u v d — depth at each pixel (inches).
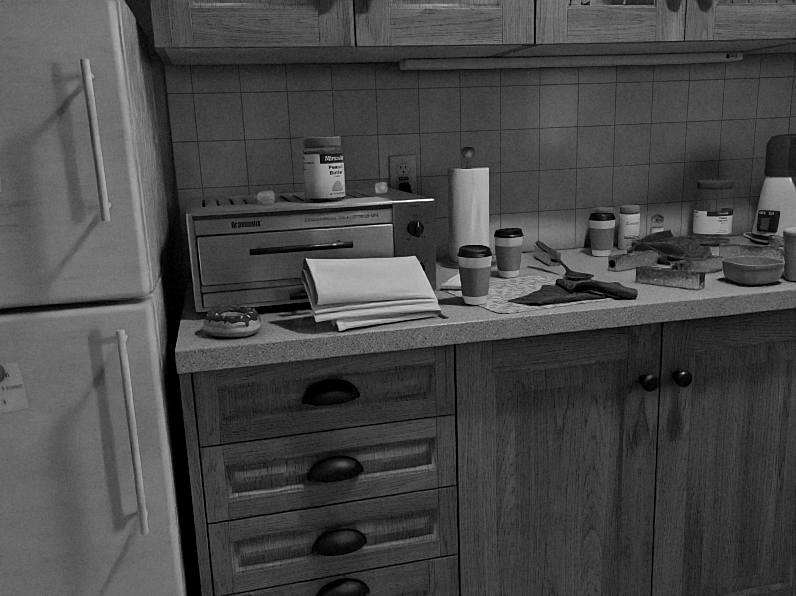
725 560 62.09
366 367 50.78
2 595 46.69
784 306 56.12
